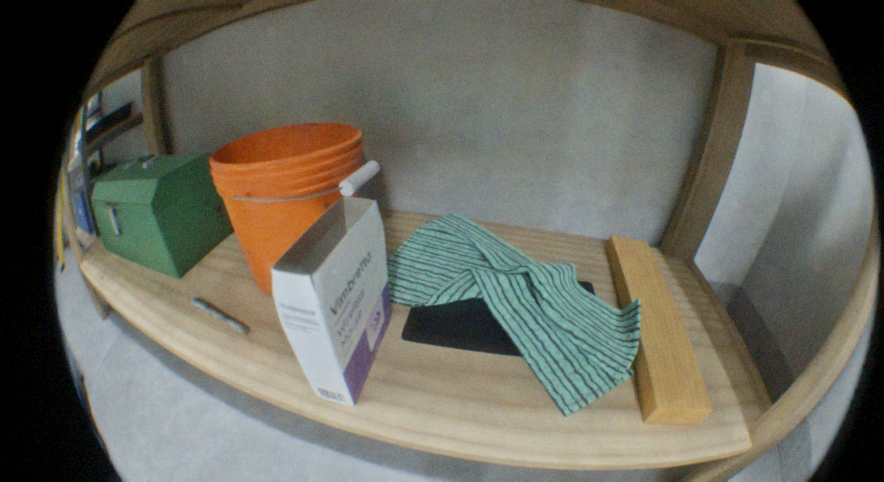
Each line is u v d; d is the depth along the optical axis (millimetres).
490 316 470
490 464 466
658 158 616
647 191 662
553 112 610
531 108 613
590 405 347
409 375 373
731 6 238
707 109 496
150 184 376
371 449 470
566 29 511
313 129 511
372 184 766
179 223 445
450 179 730
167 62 604
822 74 164
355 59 600
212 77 640
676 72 507
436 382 368
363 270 321
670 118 563
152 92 605
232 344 369
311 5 532
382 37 568
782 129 487
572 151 648
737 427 291
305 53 599
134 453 273
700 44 457
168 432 374
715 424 304
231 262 522
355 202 351
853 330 127
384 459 458
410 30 555
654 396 315
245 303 439
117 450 228
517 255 606
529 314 473
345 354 291
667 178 635
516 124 637
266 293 455
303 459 430
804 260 478
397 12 535
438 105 639
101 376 366
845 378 216
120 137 785
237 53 601
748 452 260
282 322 254
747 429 284
